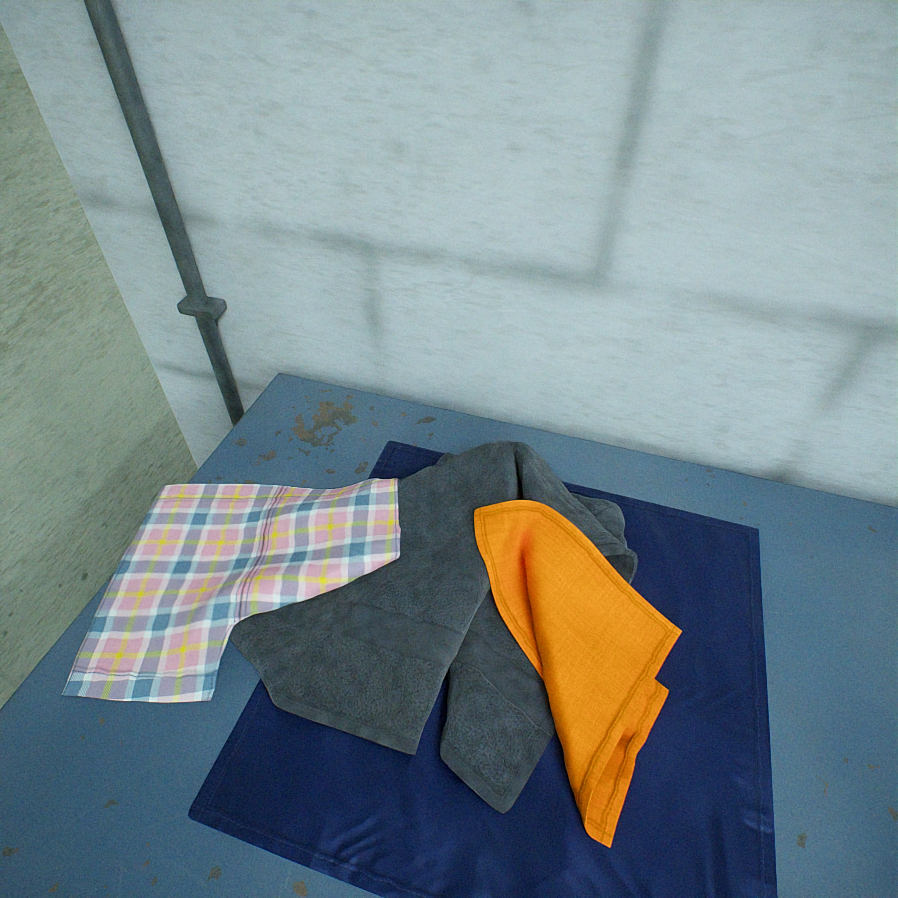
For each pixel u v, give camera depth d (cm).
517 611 41.6
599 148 41.1
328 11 40.3
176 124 49.7
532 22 37.3
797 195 39.4
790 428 51.8
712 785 35.3
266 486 51.1
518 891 31.7
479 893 31.6
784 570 45.8
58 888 31.7
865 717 38.1
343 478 52.1
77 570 69.2
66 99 51.3
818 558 46.6
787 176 38.8
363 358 61.6
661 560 46.3
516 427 56.8
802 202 39.5
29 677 39.6
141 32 45.3
